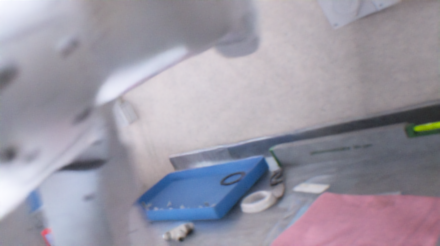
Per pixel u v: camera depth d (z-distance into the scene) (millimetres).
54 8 58
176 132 1277
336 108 818
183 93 1167
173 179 1207
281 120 938
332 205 588
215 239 721
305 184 700
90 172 100
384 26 684
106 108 103
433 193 523
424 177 566
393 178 605
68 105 59
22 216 61
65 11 60
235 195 820
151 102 1311
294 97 883
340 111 814
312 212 597
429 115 661
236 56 196
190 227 797
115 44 78
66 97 58
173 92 1200
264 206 732
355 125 768
